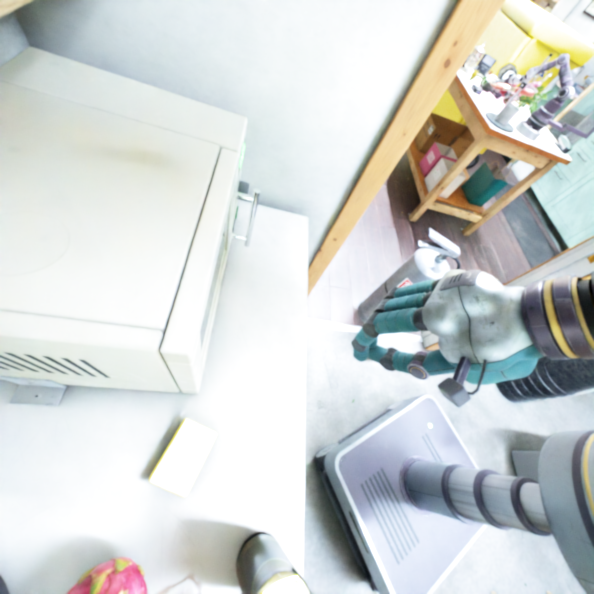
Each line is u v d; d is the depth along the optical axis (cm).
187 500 39.3
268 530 40.4
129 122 37.7
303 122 57.6
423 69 47.9
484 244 265.4
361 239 214.6
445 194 233.1
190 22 44.4
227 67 49.5
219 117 44.6
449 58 46.4
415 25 44.0
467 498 82.1
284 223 72.6
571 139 350.5
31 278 24.3
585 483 51.1
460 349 29.8
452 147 262.0
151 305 26.3
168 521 37.6
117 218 29.8
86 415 40.6
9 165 29.1
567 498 52.6
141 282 27.1
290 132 59.5
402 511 102.5
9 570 31.6
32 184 28.8
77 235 27.5
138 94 41.3
